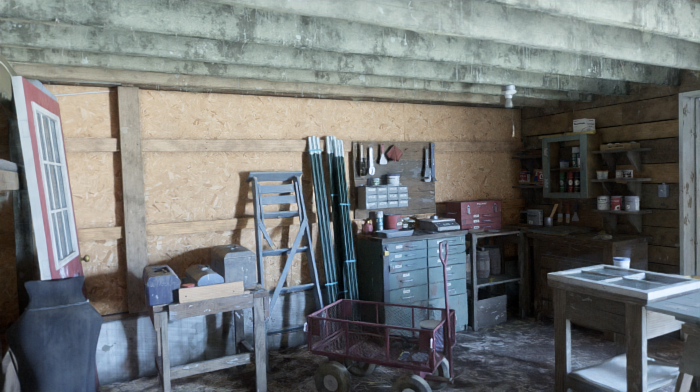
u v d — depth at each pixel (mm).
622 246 4000
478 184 5104
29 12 1838
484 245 4878
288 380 3430
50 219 2635
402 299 4066
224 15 2182
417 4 2142
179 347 3671
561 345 2880
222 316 3820
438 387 3174
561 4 1998
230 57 2619
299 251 3942
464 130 5001
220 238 3846
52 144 2970
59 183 3151
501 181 5258
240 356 3149
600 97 4514
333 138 4223
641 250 4124
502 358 3718
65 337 1722
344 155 4353
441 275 4256
